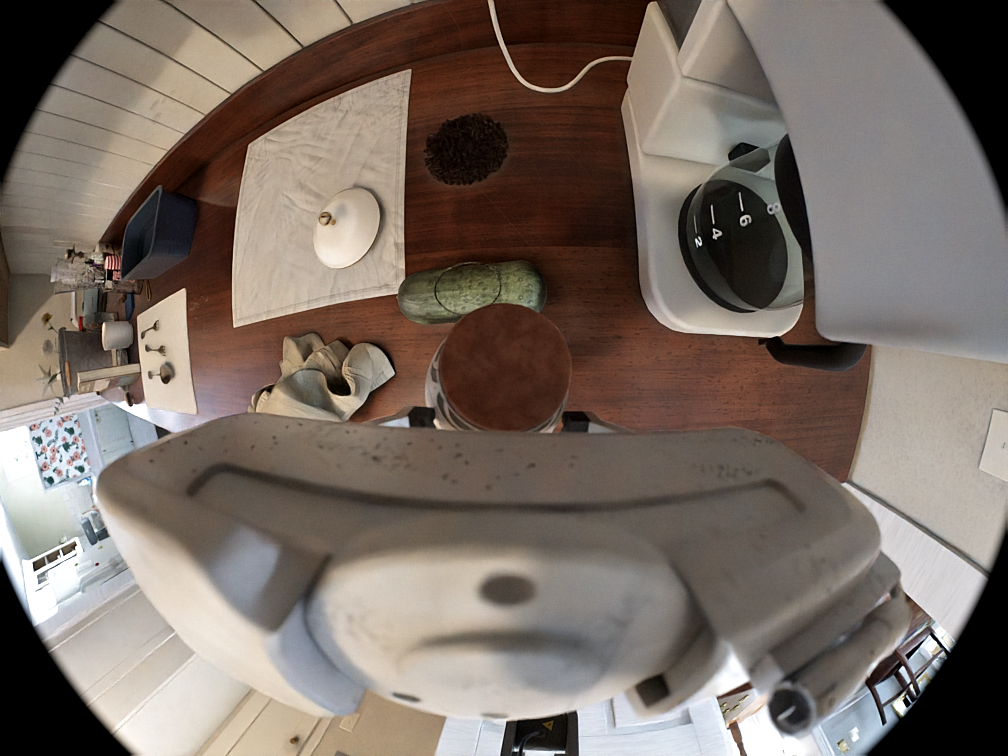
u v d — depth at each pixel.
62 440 0.855
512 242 0.284
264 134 0.310
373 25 0.186
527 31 0.219
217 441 0.061
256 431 0.072
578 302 0.283
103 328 0.370
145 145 0.203
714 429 0.088
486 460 0.070
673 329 0.256
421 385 0.319
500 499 0.055
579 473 0.065
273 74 0.212
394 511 0.052
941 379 0.102
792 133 0.052
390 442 0.076
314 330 0.333
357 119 0.287
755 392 0.262
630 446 0.078
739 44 0.066
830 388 0.240
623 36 0.205
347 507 0.051
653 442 0.080
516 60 0.249
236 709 0.460
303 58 0.206
